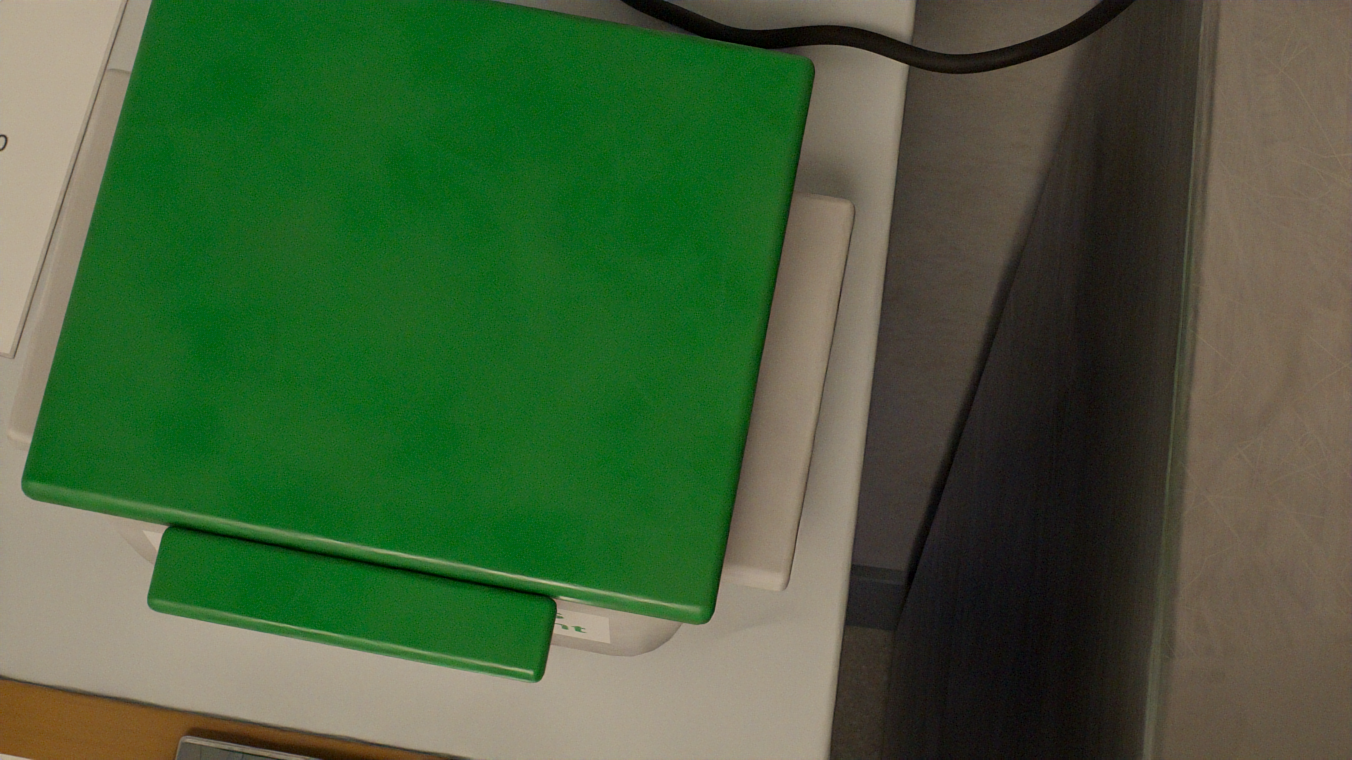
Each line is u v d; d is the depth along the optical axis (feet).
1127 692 2.339
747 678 2.810
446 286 2.593
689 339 2.590
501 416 2.555
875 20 3.057
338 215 2.611
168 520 2.513
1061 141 3.517
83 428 2.529
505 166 2.636
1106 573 2.570
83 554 2.813
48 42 2.989
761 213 2.634
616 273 2.607
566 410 2.561
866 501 5.231
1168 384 2.342
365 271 2.594
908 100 3.751
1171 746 2.166
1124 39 2.979
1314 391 2.269
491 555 2.512
